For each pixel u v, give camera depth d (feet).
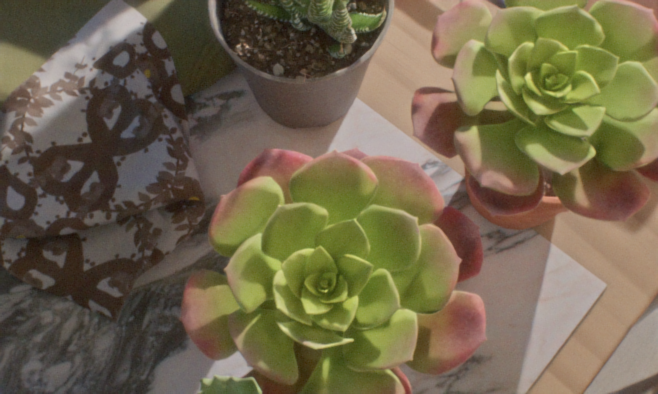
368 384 1.090
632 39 1.229
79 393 1.435
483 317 1.124
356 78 1.433
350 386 1.091
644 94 1.187
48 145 1.503
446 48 1.250
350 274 1.118
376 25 1.311
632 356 2.267
